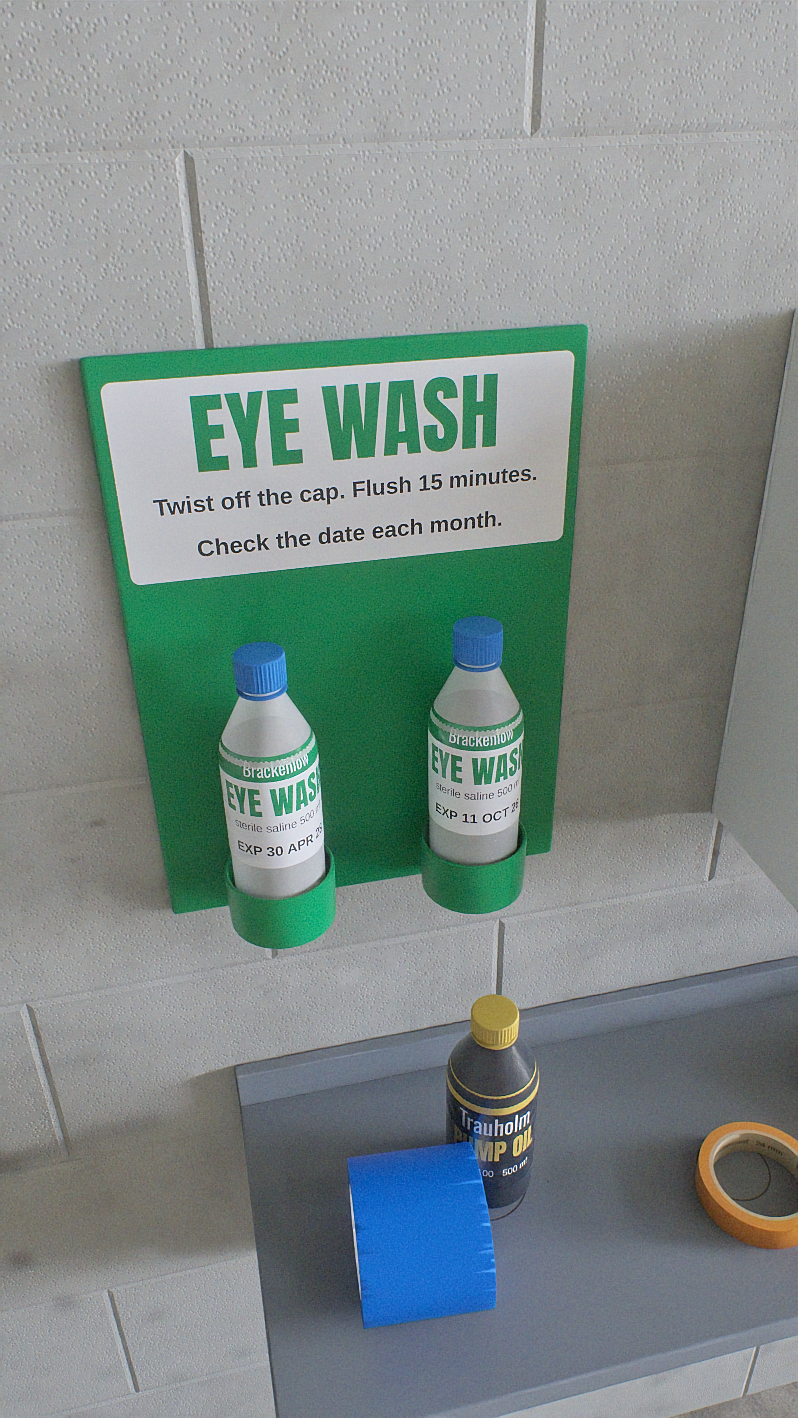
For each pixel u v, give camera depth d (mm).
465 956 912
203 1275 1053
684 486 731
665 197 629
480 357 642
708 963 992
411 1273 696
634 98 598
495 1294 708
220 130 559
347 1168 788
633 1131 888
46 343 591
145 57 535
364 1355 732
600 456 704
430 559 703
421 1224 706
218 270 592
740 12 589
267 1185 851
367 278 613
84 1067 874
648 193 626
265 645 669
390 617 718
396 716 760
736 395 705
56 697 701
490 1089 761
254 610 692
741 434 720
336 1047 926
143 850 778
